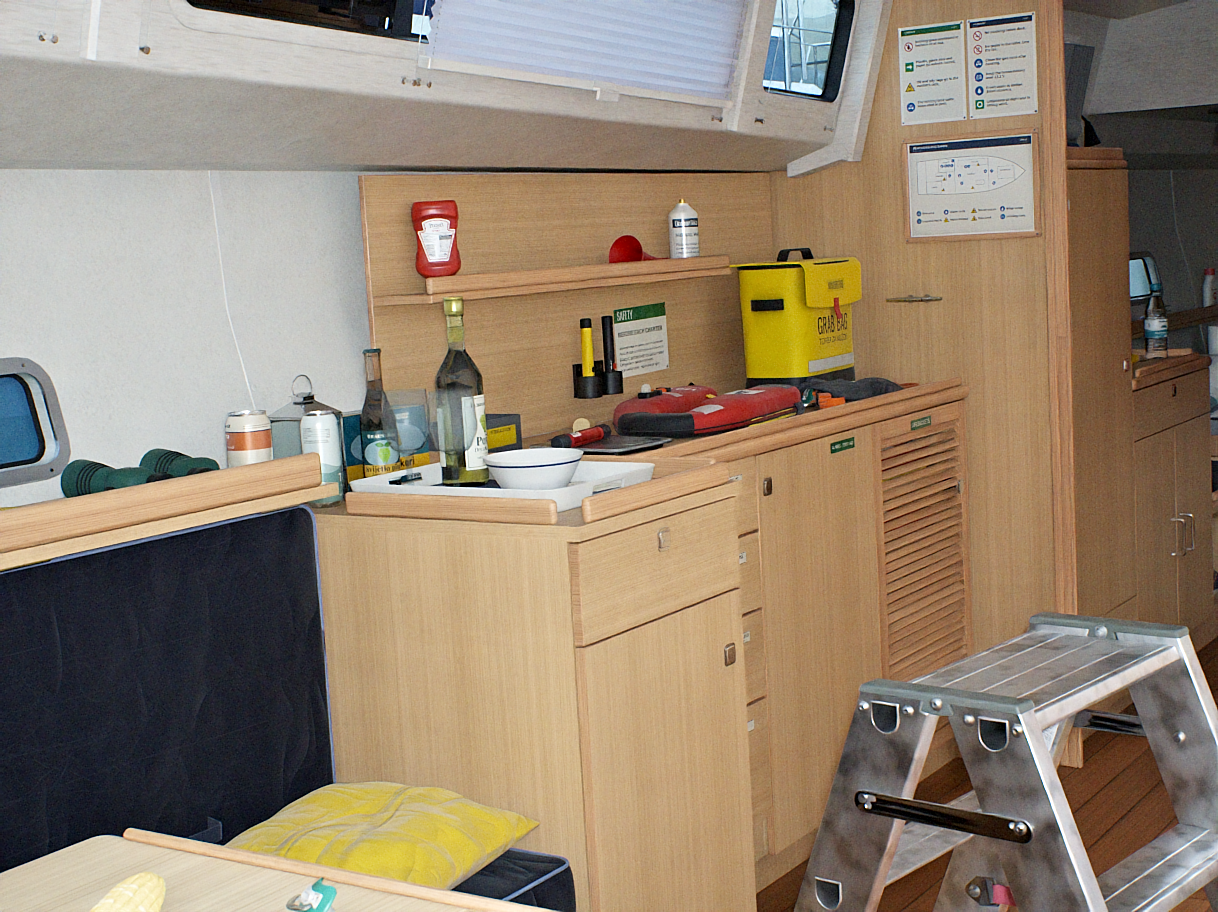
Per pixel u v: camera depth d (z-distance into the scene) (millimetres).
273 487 2545
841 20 4159
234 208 3054
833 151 4256
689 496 2666
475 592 2543
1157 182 6962
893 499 3914
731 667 2788
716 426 3413
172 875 1614
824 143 4218
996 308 4155
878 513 3823
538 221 3617
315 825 2382
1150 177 6905
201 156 2734
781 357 4042
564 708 2482
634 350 3920
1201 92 5407
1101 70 5564
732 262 4269
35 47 2121
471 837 2377
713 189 4189
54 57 2150
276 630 2589
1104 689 2037
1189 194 7242
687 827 2687
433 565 2579
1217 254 7404
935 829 2240
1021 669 2114
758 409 3495
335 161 3005
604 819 2501
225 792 2514
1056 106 4002
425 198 3322
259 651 2561
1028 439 4154
